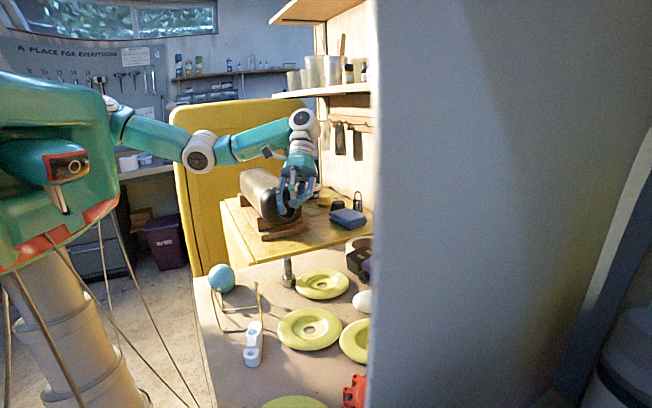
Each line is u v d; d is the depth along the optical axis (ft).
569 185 0.591
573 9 0.425
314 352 1.529
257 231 2.955
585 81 0.509
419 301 0.425
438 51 0.322
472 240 0.444
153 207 9.089
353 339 1.563
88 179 1.830
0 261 1.140
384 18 0.282
